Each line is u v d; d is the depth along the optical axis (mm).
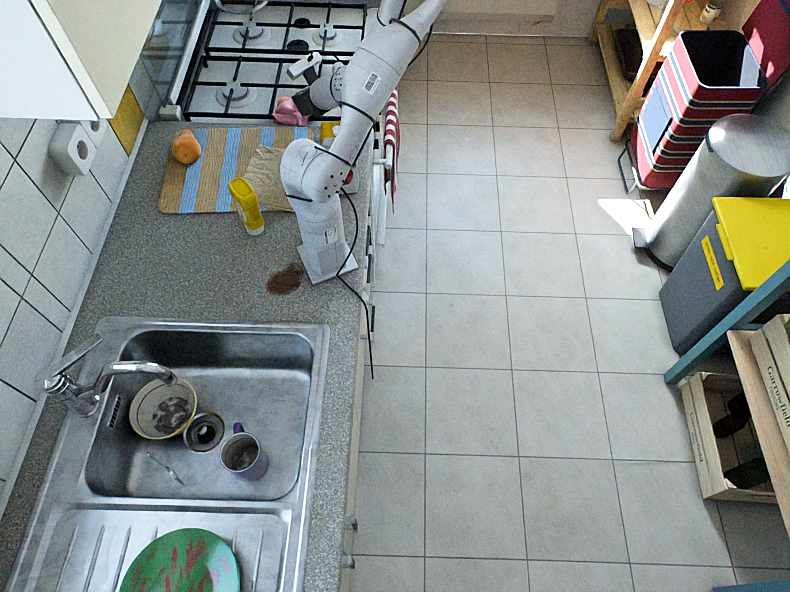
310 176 985
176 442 1228
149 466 1200
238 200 1199
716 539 1836
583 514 1867
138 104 1463
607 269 2369
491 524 1846
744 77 2139
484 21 3105
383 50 957
